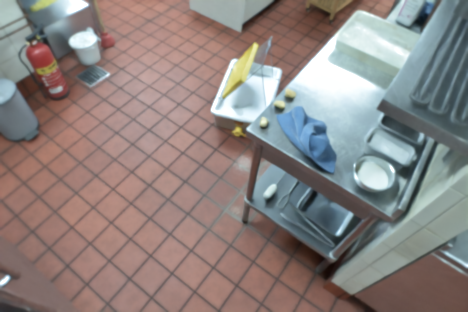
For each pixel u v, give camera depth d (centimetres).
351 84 136.7
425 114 74.4
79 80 250.4
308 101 128.9
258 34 299.1
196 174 208.3
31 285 113.7
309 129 111.1
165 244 180.8
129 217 188.4
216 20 306.7
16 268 118.1
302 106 127.1
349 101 130.6
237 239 185.3
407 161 108.2
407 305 134.2
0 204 186.9
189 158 215.0
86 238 179.3
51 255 172.4
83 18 261.0
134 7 312.8
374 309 167.6
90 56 253.9
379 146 113.2
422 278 114.3
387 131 116.6
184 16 308.6
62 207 188.9
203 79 259.2
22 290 97.8
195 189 202.2
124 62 265.3
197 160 214.5
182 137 224.5
